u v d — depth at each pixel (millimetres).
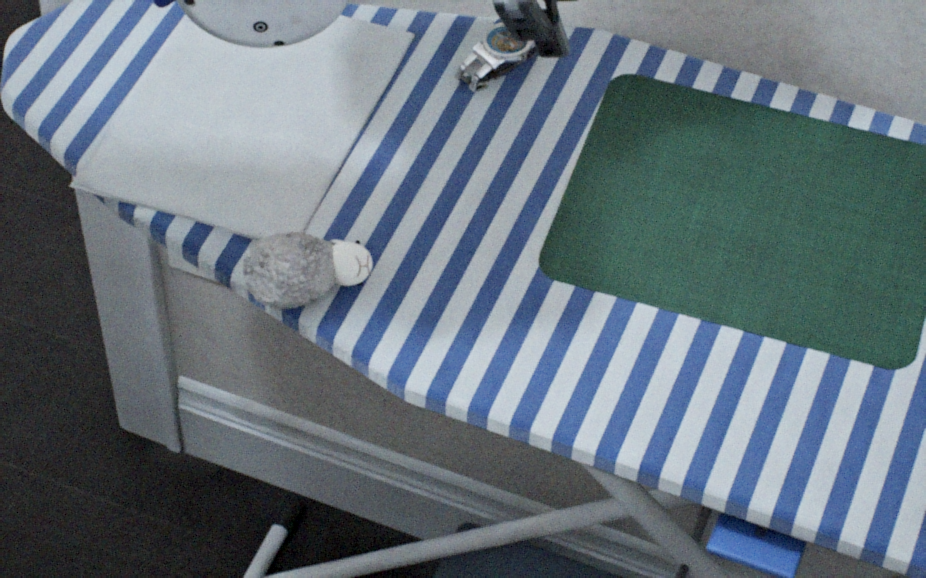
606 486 1654
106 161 1461
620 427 1318
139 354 2259
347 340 1362
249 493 2341
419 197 1448
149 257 2105
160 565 2275
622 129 1494
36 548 2287
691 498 1300
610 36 1562
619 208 1442
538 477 2145
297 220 1428
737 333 1371
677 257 1413
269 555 2262
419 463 2212
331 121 1493
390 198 1447
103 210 2081
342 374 2151
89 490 2340
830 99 1521
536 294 1391
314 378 2178
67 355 2468
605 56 1547
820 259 1414
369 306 1381
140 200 1437
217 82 1517
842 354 1359
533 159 1475
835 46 1550
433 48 1549
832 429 1320
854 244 1424
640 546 2151
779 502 1282
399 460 2218
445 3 1685
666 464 1300
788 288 1396
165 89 1510
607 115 1503
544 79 1529
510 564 2086
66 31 1555
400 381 1342
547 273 1401
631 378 1345
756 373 1349
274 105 1503
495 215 1438
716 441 1312
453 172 1465
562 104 1512
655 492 1788
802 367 1353
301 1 1081
